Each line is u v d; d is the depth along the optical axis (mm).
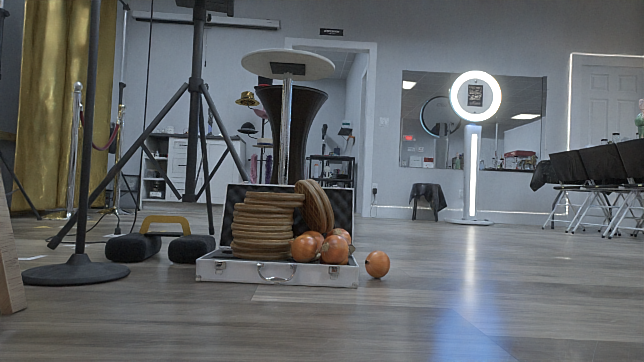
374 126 5215
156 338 671
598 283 1356
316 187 1218
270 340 682
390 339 714
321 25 5237
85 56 3408
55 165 3067
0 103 3088
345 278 1097
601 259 2002
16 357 582
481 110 4661
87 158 1107
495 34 5321
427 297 1035
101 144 3752
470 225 4402
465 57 5294
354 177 7089
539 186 4693
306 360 607
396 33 5271
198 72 1759
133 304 859
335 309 885
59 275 1006
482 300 1034
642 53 5385
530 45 5333
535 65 5325
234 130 5144
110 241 1325
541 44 5339
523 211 5247
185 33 5166
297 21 5227
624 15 5395
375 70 5224
